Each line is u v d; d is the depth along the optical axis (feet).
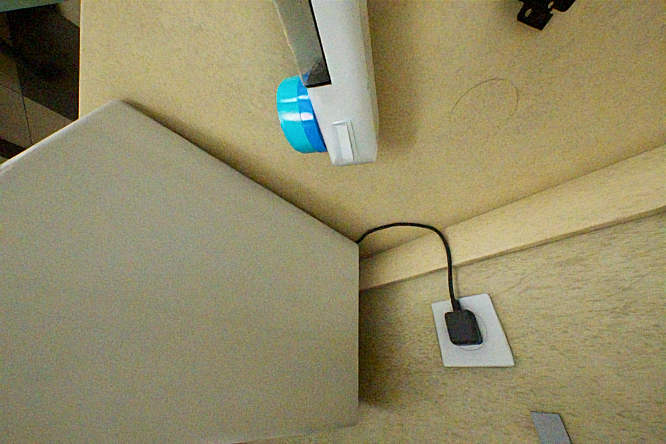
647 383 0.598
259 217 0.871
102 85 0.668
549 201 0.920
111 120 0.627
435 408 0.899
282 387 0.676
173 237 0.623
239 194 0.845
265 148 0.832
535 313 0.825
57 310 0.427
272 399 0.642
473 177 0.913
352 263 1.206
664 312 0.633
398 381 1.049
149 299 0.532
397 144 0.799
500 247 0.967
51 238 0.458
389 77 0.624
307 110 0.512
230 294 0.674
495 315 0.883
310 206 1.102
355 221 1.193
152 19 0.539
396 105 0.686
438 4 0.501
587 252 0.806
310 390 0.738
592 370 0.672
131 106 0.688
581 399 0.660
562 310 0.779
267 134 0.783
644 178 0.754
